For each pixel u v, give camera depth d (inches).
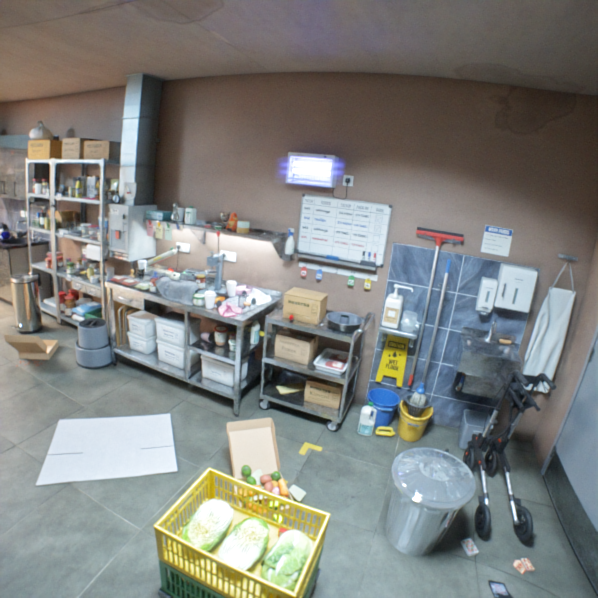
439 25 64.78
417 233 105.44
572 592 60.36
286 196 120.66
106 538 61.41
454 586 59.13
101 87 139.19
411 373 112.50
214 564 48.31
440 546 67.94
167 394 117.11
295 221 121.19
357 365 114.13
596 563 61.43
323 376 105.01
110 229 131.93
